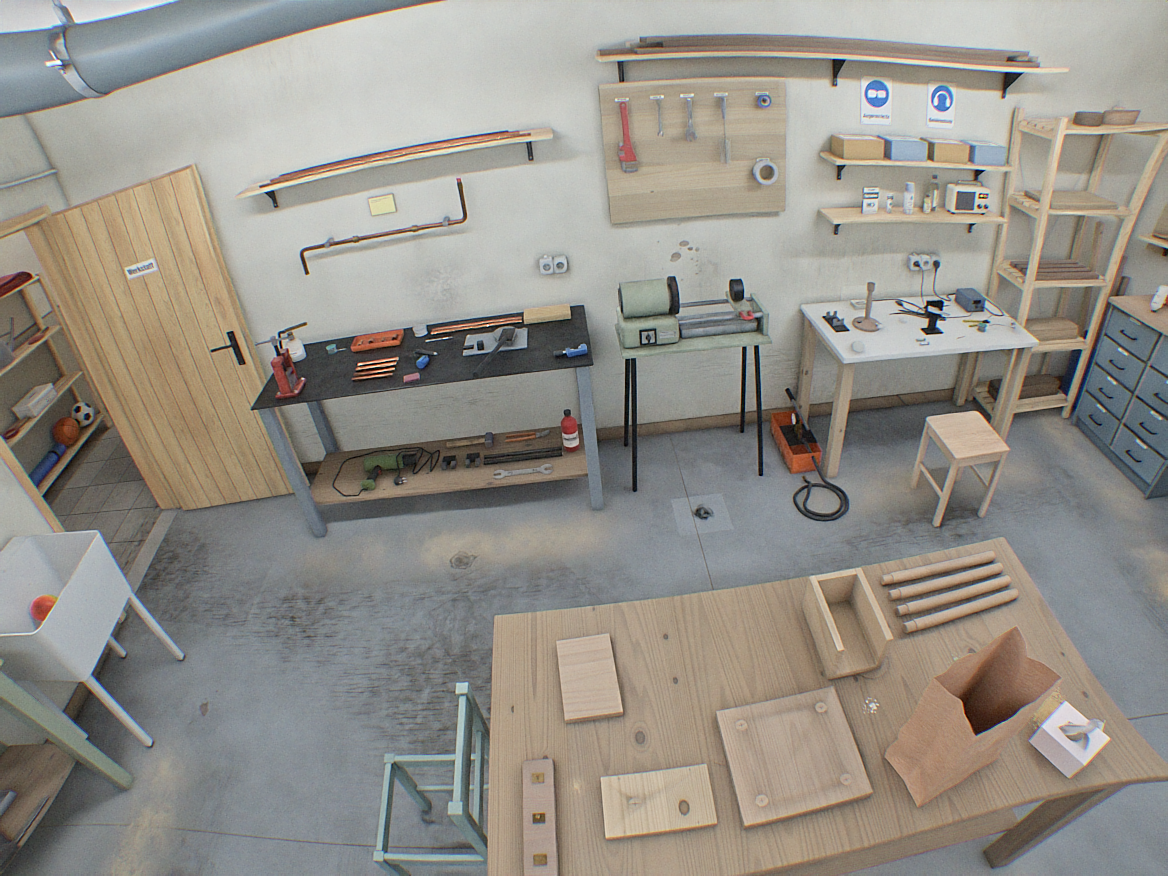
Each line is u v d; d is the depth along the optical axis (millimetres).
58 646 1842
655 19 2445
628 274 3186
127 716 2157
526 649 1647
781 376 3585
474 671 2568
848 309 3212
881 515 3011
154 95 2419
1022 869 1572
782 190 2903
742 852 1135
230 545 3333
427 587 2977
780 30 2466
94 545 2140
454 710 2418
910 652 1468
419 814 2048
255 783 2145
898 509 3026
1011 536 2741
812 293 3282
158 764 2193
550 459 3355
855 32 2452
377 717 2407
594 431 3004
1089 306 3342
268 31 546
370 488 3289
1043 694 952
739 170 2843
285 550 3267
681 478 3425
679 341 3003
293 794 2112
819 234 3082
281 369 2742
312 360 3111
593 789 1306
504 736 1439
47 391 3900
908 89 2607
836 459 3214
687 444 3656
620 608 1728
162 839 1923
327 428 3548
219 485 3551
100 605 2124
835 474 3275
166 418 3234
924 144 2608
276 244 2961
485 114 2678
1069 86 2546
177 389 3145
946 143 2608
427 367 2894
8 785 1839
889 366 3574
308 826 2000
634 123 2700
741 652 1561
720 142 2761
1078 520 2728
